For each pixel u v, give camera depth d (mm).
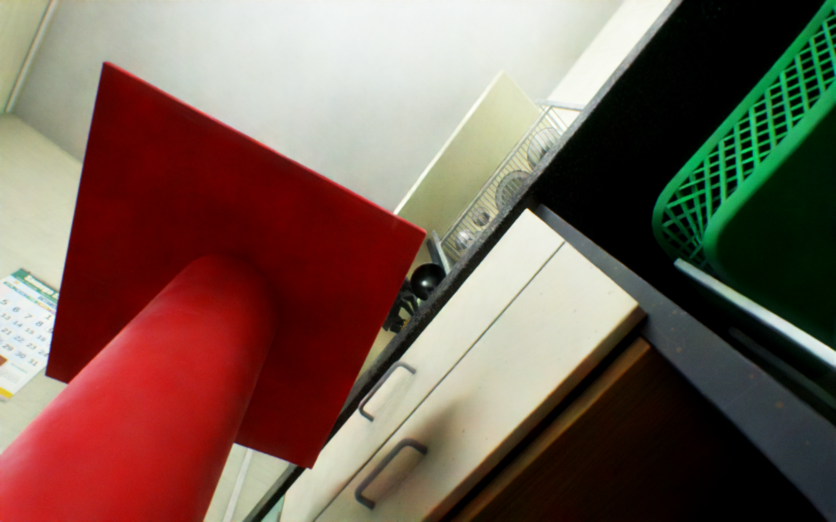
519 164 1963
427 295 999
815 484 216
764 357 541
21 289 1548
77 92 2208
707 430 398
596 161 633
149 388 310
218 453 340
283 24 2182
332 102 2343
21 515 208
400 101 2372
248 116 2330
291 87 2296
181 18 2130
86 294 537
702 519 449
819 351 362
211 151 487
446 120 2432
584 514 426
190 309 408
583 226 670
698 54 589
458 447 457
